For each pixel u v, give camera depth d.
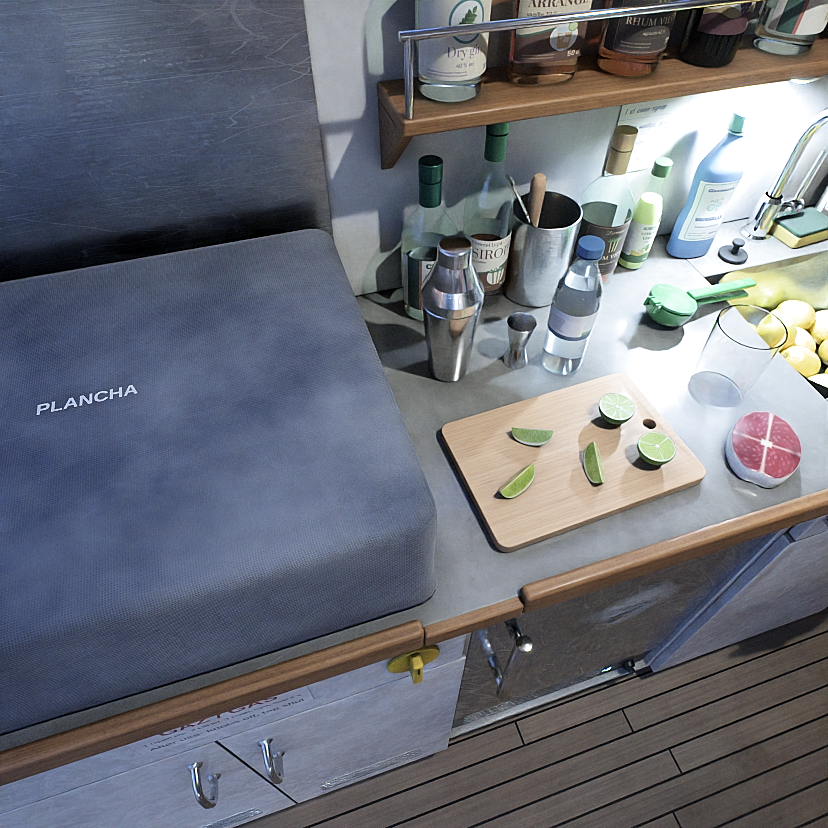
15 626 0.477
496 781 1.344
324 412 0.621
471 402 0.857
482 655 0.923
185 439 0.596
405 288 0.929
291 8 0.665
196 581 0.503
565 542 0.716
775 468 0.757
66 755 0.570
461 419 0.816
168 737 0.668
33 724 0.581
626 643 1.191
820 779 1.349
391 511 0.546
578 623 0.959
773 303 1.162
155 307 0.725
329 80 0.736
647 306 0.947
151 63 0.662
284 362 0.667
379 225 0.914
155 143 0.725
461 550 0.708
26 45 0.617
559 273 0.946
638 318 0.975
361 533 0.532
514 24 0.642
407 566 0.577
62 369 0.657
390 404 0.631
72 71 0.645
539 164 0.921
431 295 0.760
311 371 0.658
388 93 0.730
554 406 0.832
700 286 1.029
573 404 0.835
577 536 0.721
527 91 0.735
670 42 0.838
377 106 0.778
